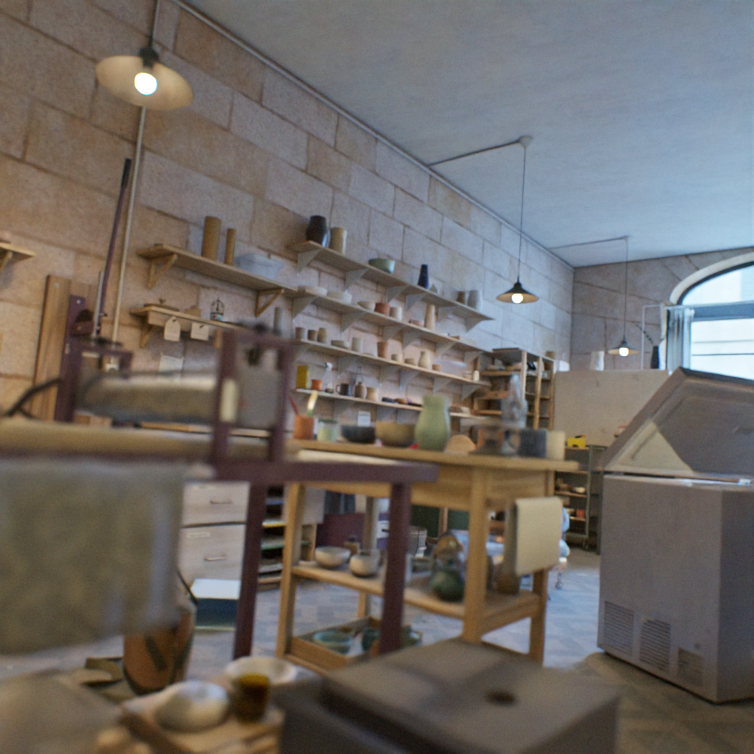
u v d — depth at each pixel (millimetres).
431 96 4590
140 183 3512
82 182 3254
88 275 3276
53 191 3136
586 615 3412
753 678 2319
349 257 4518
